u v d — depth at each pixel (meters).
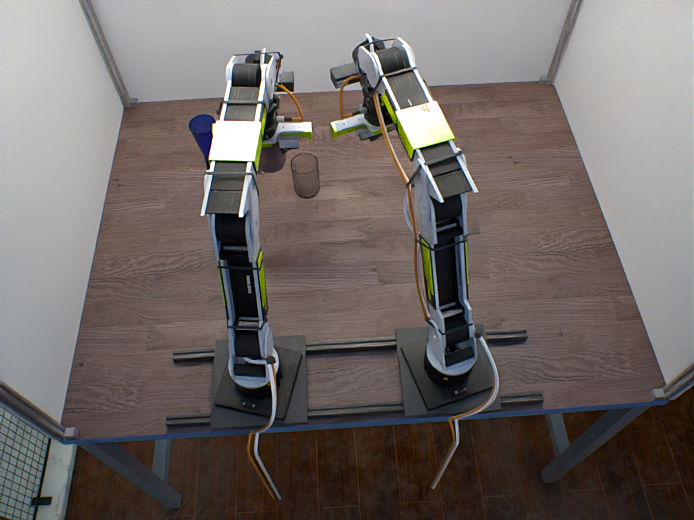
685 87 1.053
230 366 1.096
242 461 1.879
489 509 1.789
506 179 1.475
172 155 1.536
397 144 1.544
